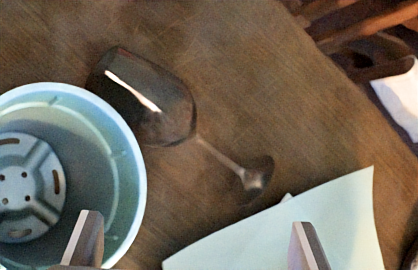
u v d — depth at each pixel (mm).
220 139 736
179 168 702
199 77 730
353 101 861
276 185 772
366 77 1095
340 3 1086
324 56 841
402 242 887
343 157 839
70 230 573
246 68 768
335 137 835
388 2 2065
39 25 632
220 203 726
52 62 635
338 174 830
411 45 2104
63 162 620
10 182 591
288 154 788
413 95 1021
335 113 840
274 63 792
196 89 726
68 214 603
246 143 755
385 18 1084
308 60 824
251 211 748
